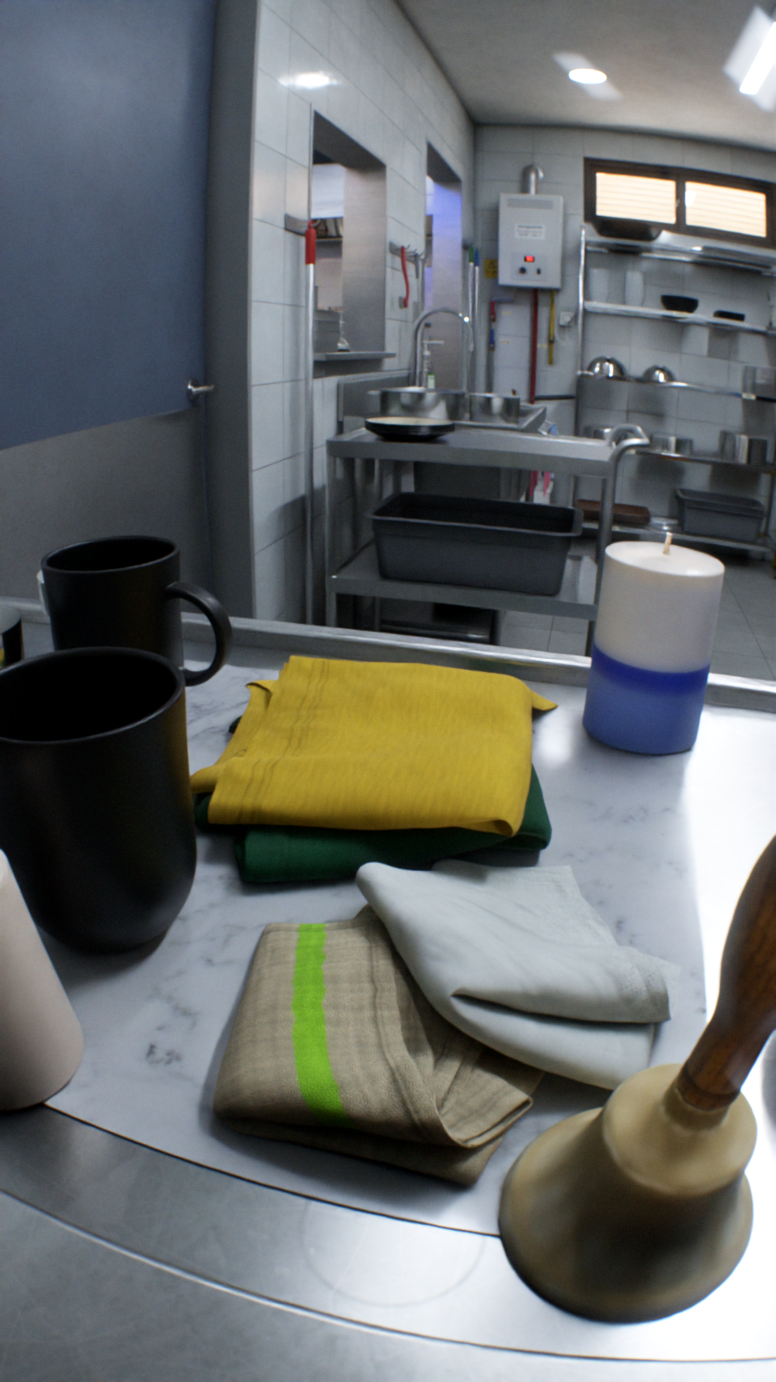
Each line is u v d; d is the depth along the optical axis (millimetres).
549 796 419
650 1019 250
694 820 397
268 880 343
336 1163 216
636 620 433
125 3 995
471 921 277
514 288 4144
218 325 1622
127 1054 253
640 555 439
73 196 1081
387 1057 228
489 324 4357
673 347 4108
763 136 3130
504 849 375
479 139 3865
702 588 417
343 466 2417
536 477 2548
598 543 2144
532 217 3848
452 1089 228
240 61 1334
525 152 3833
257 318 1655
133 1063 249
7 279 997
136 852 269
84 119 1033
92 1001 275
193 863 305
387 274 2577
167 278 1434
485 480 2763
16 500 1145
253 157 1449
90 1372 107
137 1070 247
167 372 1518
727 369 4063
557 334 4273
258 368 1710
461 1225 194
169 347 1504
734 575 4083
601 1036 244
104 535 1409
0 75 809
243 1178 211
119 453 1408
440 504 2182
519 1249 181
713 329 3990
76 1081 239
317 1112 209
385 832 354
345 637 591
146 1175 208
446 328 4009
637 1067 235
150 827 271
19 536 1169
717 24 1916
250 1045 236
